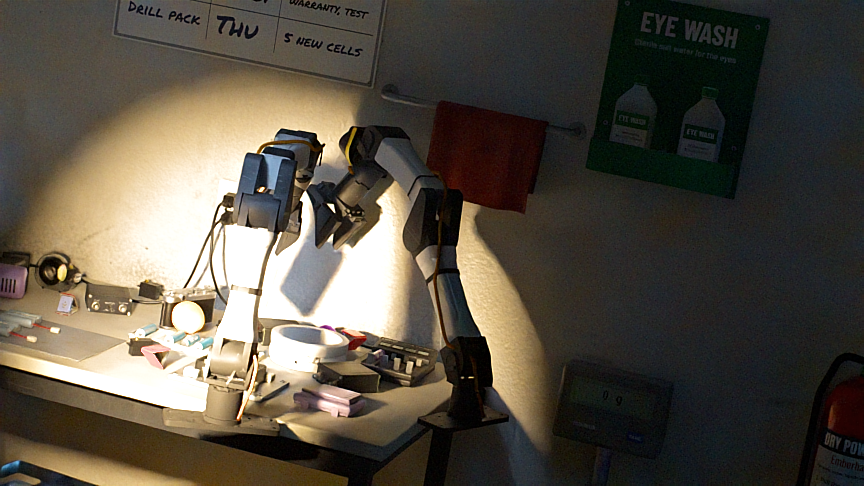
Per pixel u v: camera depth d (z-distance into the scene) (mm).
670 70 3789
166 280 4169
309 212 4054
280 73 4028
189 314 3856
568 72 3855
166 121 4116
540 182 3903
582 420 3857
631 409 3824
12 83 4206
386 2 3936
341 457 3446
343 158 4015
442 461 3968
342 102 3998
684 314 3858
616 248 3878
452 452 4040
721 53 3756
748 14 3738
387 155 3781
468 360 3567
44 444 4311
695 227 3827
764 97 3753
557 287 3925
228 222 4070
